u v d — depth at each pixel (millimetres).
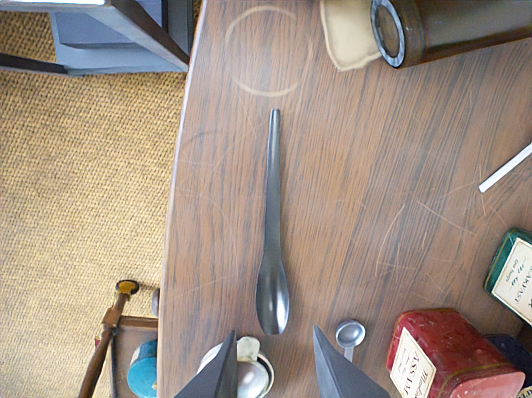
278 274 336
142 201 1055
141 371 942
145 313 1217
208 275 318
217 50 241
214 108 259
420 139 324
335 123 294
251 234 314
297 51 259
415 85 300
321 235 336
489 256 415
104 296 1140
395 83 294
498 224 398
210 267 315
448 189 357
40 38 771
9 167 874
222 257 315
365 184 327
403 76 293
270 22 243
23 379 1158
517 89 330
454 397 308
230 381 179
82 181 966
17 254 980
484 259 414
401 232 362
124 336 978
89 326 1165
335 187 320
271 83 264
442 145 333
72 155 925
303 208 319
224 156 278
